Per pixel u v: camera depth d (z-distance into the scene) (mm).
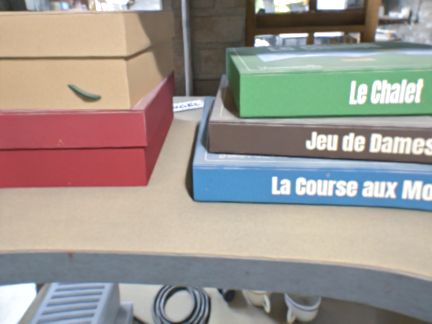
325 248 245
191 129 490
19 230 279
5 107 322
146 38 344
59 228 278
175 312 694
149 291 745
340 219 276
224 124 293
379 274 229
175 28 667
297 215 283
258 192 292
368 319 687
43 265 257
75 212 298
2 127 320
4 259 258
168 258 245
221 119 296
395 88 277
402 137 272
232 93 365
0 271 262
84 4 5246
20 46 295
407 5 4647
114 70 294
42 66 303
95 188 337
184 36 649
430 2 4186
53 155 331
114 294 622
